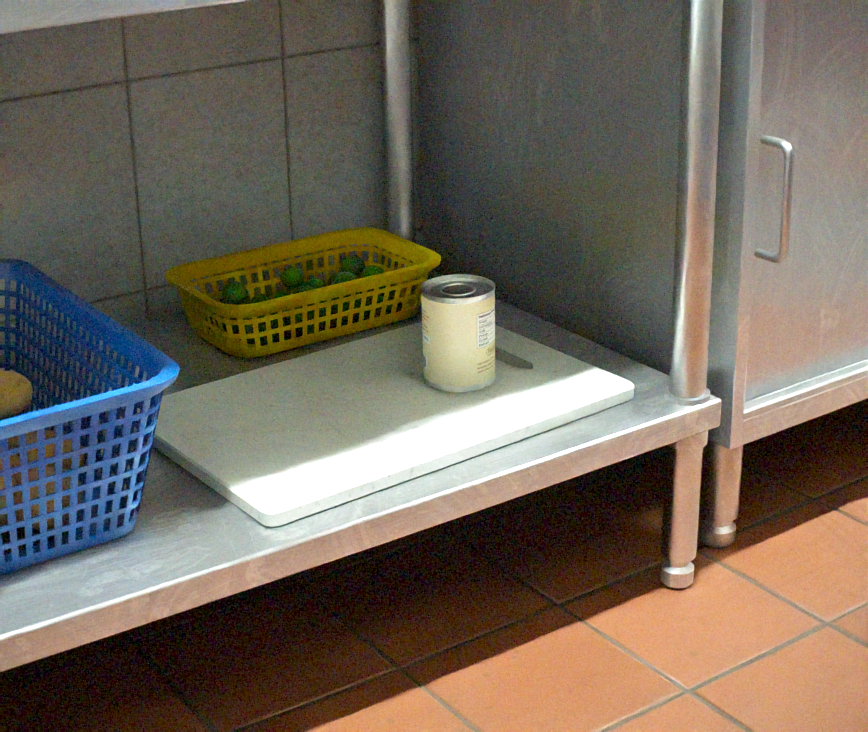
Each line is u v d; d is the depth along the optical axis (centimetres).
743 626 149.9
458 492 132.5
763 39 138.4
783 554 163.2
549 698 139.1
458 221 186.8
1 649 110.7
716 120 137.8
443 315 145.5
